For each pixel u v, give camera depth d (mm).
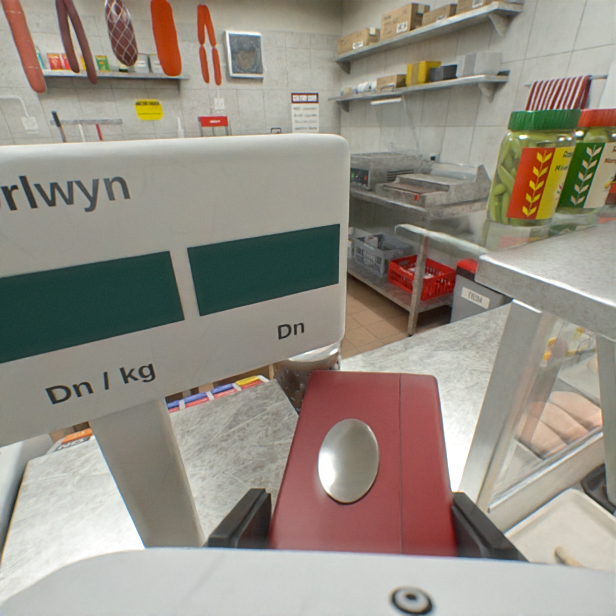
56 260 127
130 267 138
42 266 126
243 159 142
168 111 2889
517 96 1960
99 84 2627
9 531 344
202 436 443
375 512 104
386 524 100
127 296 143
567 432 557
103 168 122
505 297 1959
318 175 159
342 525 102
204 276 154
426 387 139
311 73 3264
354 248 3111
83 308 137
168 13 1279
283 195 155
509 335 335
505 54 1969
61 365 143
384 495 107
